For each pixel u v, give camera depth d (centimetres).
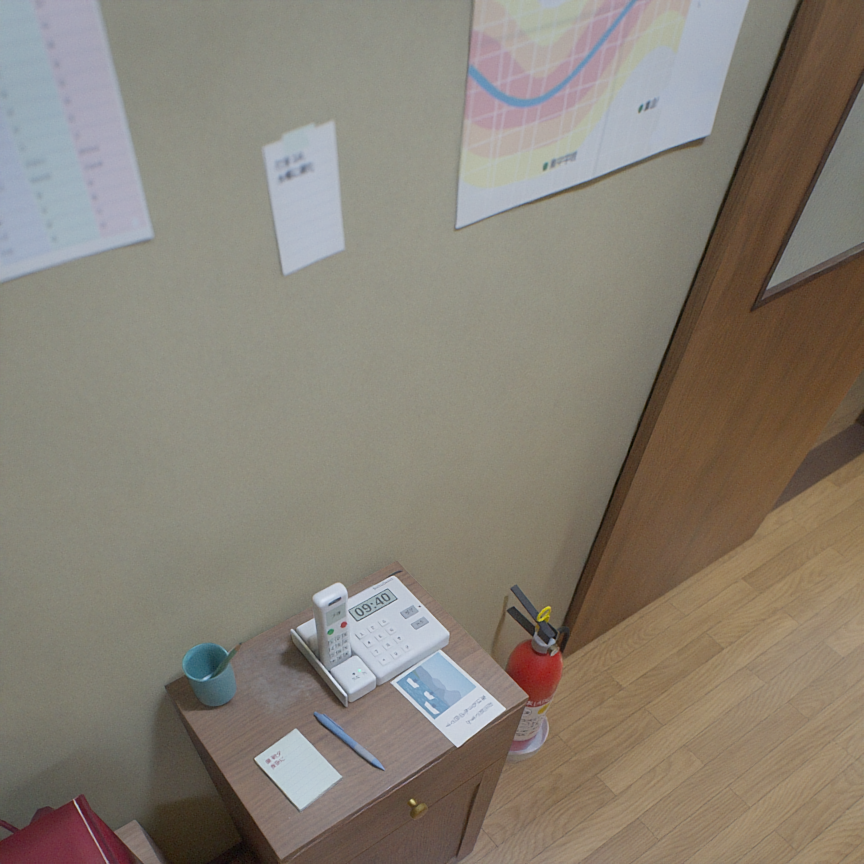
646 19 71.1
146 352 65.7
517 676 154.4
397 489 103.1
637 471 137.3
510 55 65.6
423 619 103.7
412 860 134.6
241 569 95.5
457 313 85.2
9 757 95.1
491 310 88.2
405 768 95.3
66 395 64.2
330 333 76.4
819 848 169.5
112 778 113.4
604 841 170.1
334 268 71.0
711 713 188.7
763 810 174.4
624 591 184.9
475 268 81.8
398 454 97.6
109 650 91.6
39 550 74.4
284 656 104.6
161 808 130.0
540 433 114.8
